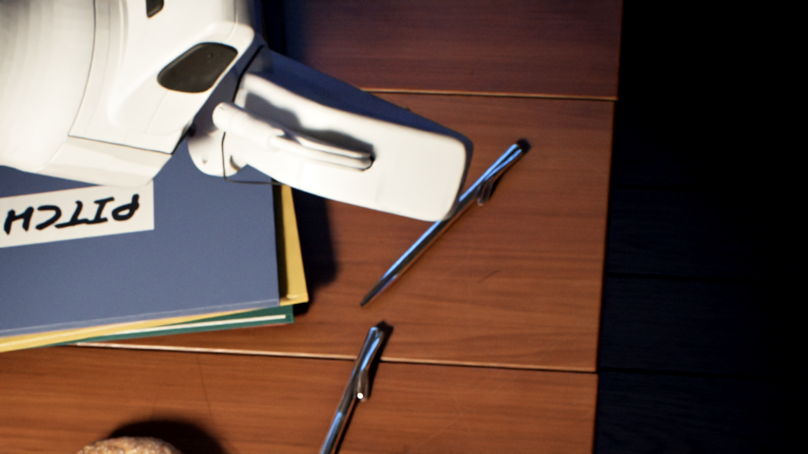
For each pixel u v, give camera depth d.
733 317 2.006
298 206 1.183
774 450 1.920
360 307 1.139
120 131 0.828
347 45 1.245
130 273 1.135
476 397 1.098
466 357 1.112
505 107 1.203
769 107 2.142
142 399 1.125
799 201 2.071
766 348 1.982
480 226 1.158
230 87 0.877
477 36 1.236
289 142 0.799
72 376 1.139
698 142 2.129
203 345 1.139
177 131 0.837
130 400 1.126
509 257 1.144
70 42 0.806
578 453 1.071
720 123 2.139
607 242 1.160
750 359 1.977
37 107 0.811
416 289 1.141
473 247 1.151
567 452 1.072
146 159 0.842
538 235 1.150
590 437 1.075
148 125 0.827
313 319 1.139
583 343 1.107
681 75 2.180
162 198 1.160
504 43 1.230
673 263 2.050
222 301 1.116
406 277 1.146
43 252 1.151
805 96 2.144
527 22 1.237
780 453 1.917
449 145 0.826
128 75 0.812
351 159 0.805
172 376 1.131
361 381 1.101
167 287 1.126
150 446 1.076
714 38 2.203
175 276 1.129
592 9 1.236
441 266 1.147
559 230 1.150
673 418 1.953
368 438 1.093
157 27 0.806
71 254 1.147
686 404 1.960
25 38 0.799
